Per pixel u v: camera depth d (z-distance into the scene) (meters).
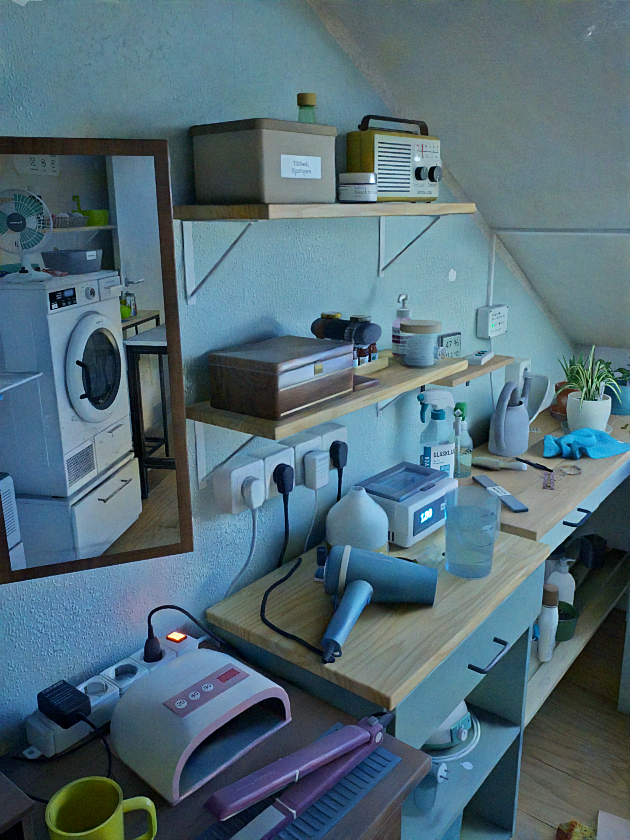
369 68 1.383
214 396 1.128
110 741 0.974
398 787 0.904
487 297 1.949
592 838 1.678
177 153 1.060
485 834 1.643
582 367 2.098
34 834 0.842
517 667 1.539
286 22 1.190
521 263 2.059
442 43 1.270
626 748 2.005
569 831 1.709
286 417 1.077
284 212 0.970
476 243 1.853
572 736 2.052
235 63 1.119
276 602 1.256
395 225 1.545
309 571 1.362
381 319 1.563
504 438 1.950
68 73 0.907
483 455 1.983
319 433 1.400
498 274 1.987
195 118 1.076
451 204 1.320
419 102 1.460
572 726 2.092
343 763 0.916
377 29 1.286
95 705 1.003
